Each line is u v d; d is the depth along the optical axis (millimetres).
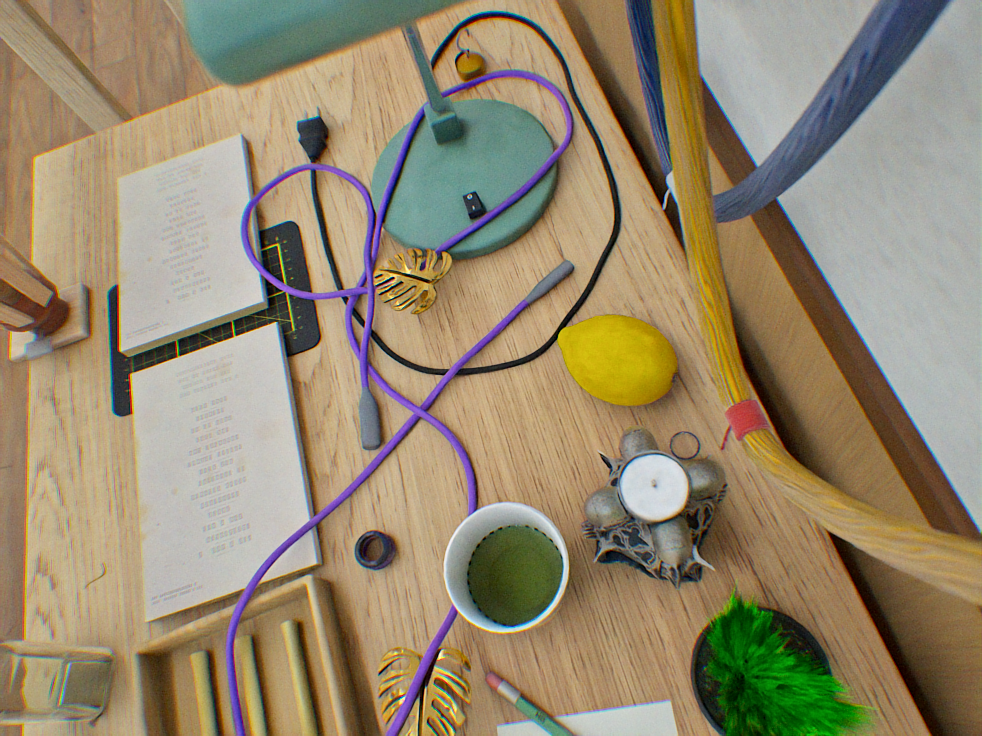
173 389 556
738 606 351
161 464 531
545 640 441
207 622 456
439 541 480
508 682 435
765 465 331
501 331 537
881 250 303
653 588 442
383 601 470
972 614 336
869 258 315
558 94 616
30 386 602
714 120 422
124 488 543
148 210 643
